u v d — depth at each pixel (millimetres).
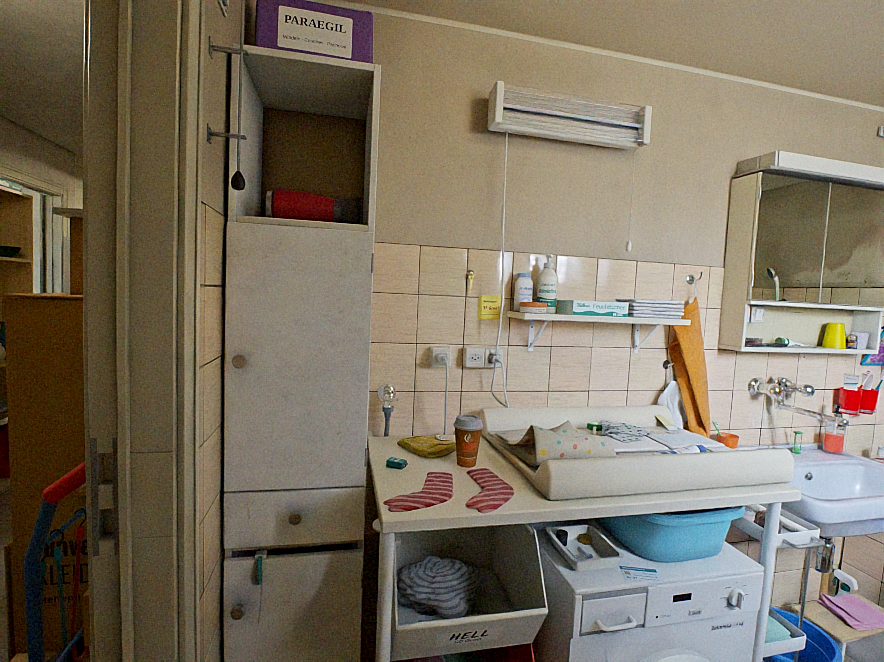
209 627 939
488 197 1442
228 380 988
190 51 690
